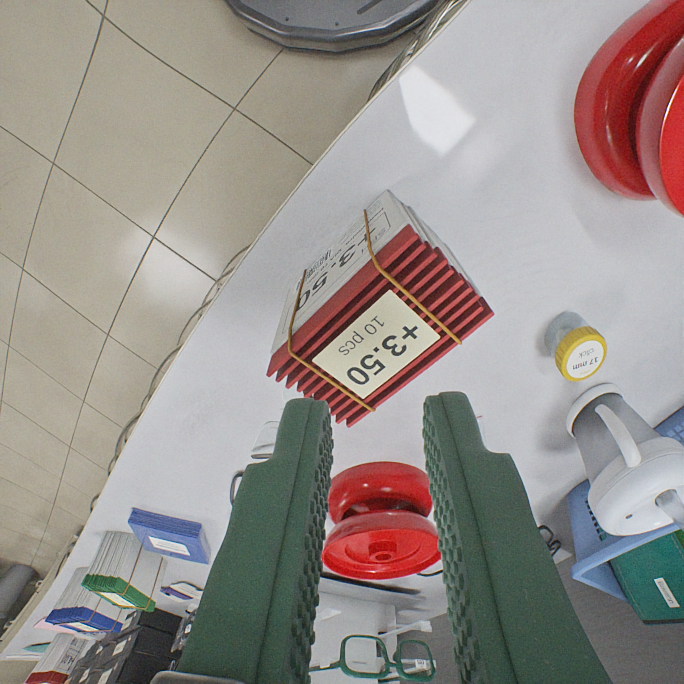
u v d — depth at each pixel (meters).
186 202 1.007
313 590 0.058
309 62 0.807
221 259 1.103
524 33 0.149
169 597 0.556
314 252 0.222
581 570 0.272
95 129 0.865
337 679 0.348
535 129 0.178
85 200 0.980
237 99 0.856
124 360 1.309
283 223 0.212
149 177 0.960
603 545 0.275
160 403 0.288
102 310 1.194
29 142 0.868
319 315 0.156
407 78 0.168
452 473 0.068
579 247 0.214
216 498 0.356
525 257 0.220
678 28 0.128
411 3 0.546
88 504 1.941
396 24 0.573
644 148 0.127
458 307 0.148
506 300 0.236
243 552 0.053
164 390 0.280
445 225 0.212
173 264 1.109
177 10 0.716
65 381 1.379
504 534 0.052
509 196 0.200
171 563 0.468
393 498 0.325
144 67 0.785
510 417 0.292
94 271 1.113
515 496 0.059
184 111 0.864
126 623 0.640
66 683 0.960
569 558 0.468
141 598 0.383
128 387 1.380
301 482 0.069
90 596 0.471
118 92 0.815
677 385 0.279
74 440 1.592
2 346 1.287
